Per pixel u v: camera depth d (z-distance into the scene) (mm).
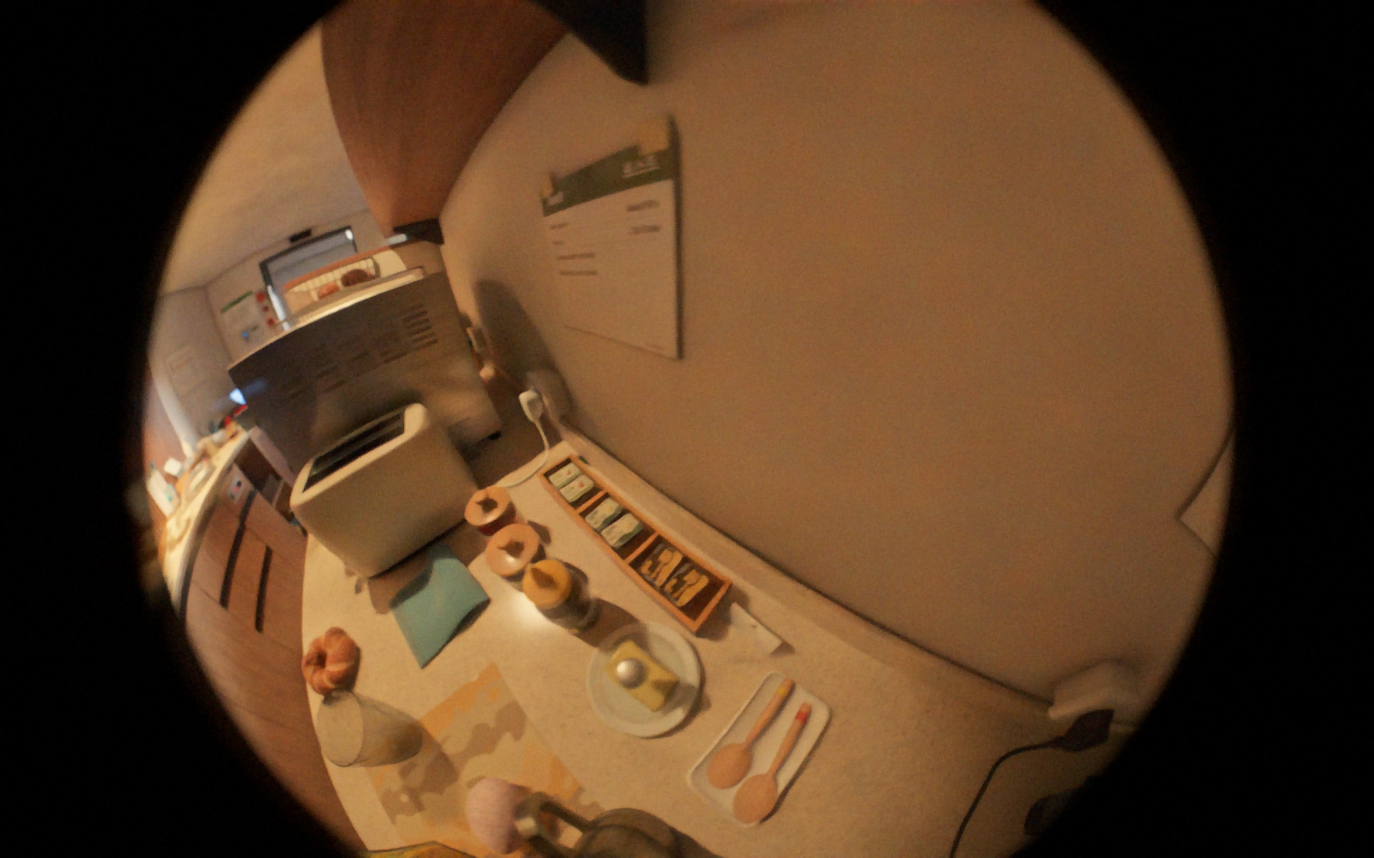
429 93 118
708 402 235
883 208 92
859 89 66
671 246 174
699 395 238
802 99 82
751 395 201
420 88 104
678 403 263
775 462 217
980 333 89
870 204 95
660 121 124
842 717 184
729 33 73
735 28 70
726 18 67
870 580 203
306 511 172
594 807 120
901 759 132
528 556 271
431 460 310
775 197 120
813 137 91
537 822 66
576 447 517
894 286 107
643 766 159
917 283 99
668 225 166
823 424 172
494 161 268
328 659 130
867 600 217
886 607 203
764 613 292
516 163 240
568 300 297
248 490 490
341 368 265
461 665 212
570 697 209
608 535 348
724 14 66
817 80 72
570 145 180
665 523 399
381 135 139
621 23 77
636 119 135
